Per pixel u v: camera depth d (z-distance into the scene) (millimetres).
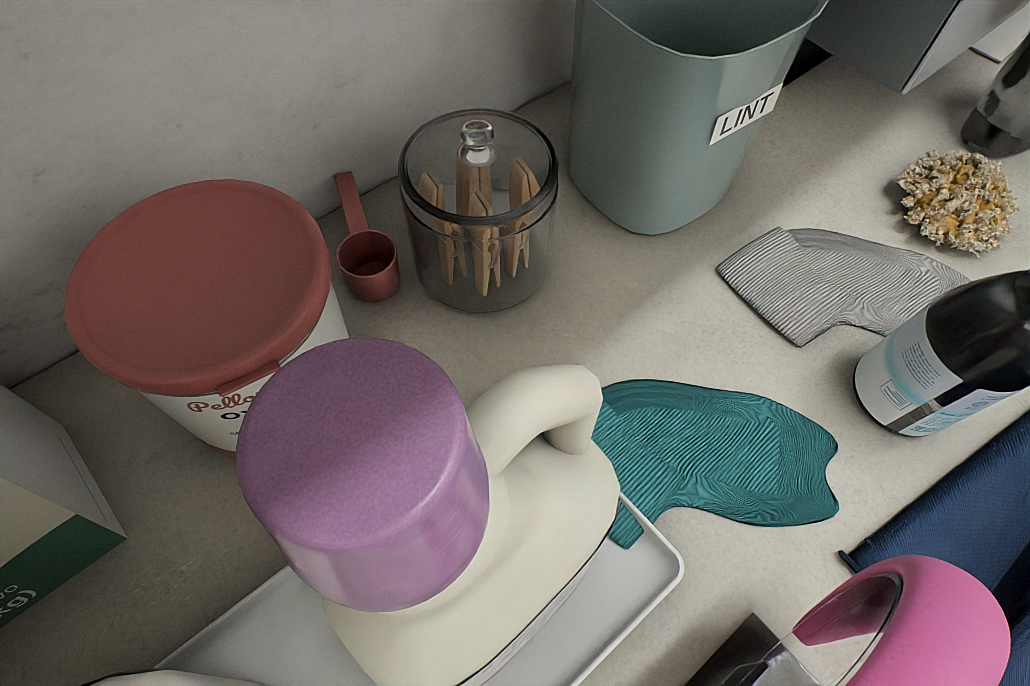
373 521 119
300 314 313
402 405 131
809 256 497
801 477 408
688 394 436
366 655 232
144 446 415
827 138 571
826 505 400
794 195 535
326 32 411
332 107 454
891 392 399
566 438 250
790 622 367
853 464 416
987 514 392
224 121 407
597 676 352
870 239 512
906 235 515
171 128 388
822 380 447
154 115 375
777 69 403
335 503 121
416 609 174
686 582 377
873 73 510
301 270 328
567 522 245
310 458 125
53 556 349
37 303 409
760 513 396
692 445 416
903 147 566
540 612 257
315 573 135
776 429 423
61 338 439
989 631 207
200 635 343
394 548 123
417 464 125
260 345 303
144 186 402
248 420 129
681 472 407
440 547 138
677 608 370
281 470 124
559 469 251
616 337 462
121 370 296
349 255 470
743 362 453
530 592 242
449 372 446
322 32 409
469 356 452
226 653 351
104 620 362
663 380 443
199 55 369
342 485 123
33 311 411
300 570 144
